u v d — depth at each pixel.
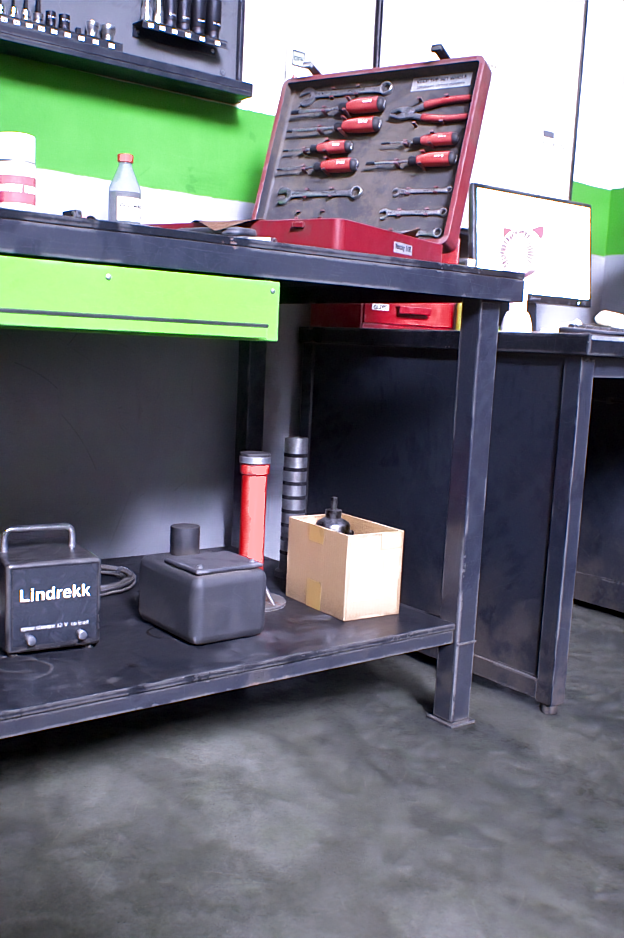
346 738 1.752
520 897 1.266
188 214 2.269
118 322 1.239
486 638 2.034
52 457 2.153
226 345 2.385
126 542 2.297
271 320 1.412
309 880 1.282
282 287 2.297
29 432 2.112
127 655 1.532
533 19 2.844
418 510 2.174
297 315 2.502
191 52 2.189
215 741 1.711
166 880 1.266
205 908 1.208
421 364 2.142
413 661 2.201
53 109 2.041
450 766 1.655
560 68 2.945
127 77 2.097
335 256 1.469
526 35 2.836
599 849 1.399
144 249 1.276
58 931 1.147
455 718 1.832
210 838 1.378
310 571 1.861
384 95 2.014
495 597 2.008
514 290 1.721
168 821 1.421
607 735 1.824
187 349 2.320
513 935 1.183
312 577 1.856
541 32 2.872
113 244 1.248
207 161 2.279
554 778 1.627
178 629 1.607
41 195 2.052
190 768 1.599
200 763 1.620
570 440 1.832
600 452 2.655
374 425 2.275
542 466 1.894
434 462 2.127
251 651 1.581
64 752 1.637
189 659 1.527
